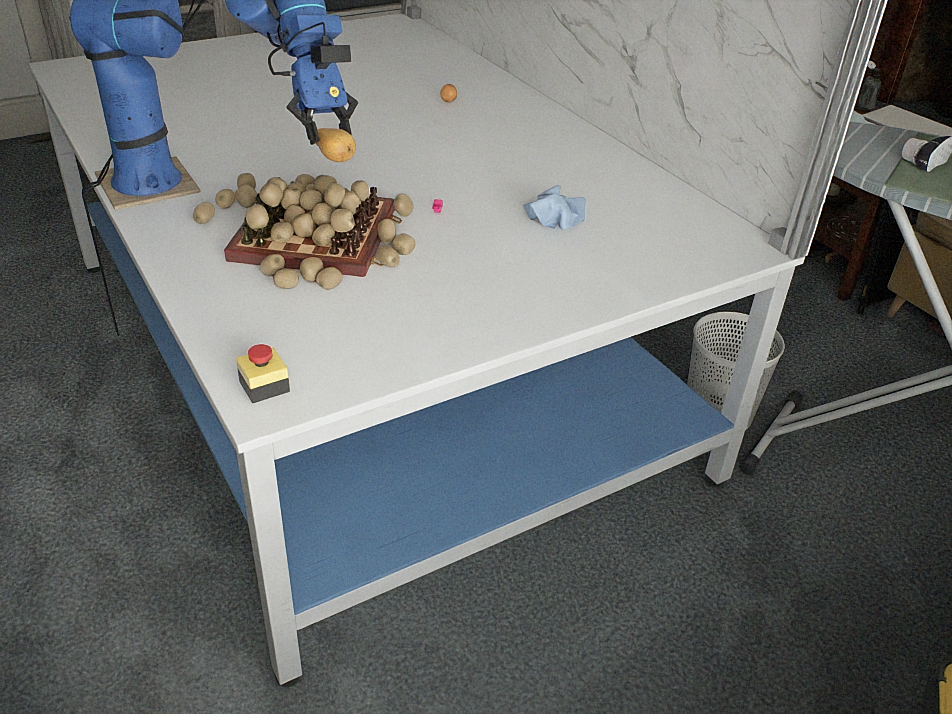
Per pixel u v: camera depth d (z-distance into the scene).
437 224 2.037
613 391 2.356
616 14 2.306
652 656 1.999
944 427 2.662
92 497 2.301
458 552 1.951
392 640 2.003
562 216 2.021
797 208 1.925
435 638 2.012
